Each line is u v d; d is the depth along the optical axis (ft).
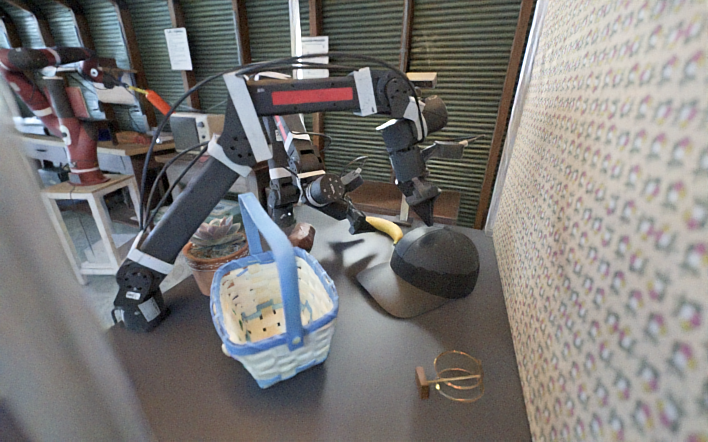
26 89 5.298
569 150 1.225
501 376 1.365
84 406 0.307
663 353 0.577
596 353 0.799
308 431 1.124
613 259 0.792
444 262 1.786
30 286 0.250
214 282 1.382
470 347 1.518
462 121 5.945
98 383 0.303
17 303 0.233
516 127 2.384
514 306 1.645
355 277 2.074
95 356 0.295
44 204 0.239
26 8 8.830
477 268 1.927
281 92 1.348
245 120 1.287
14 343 0.235
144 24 7.969
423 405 1.228
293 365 1.250
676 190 0.613
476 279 1.947
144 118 8.892
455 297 1.846
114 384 0.319
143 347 1.470
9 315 0.230
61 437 0.278
